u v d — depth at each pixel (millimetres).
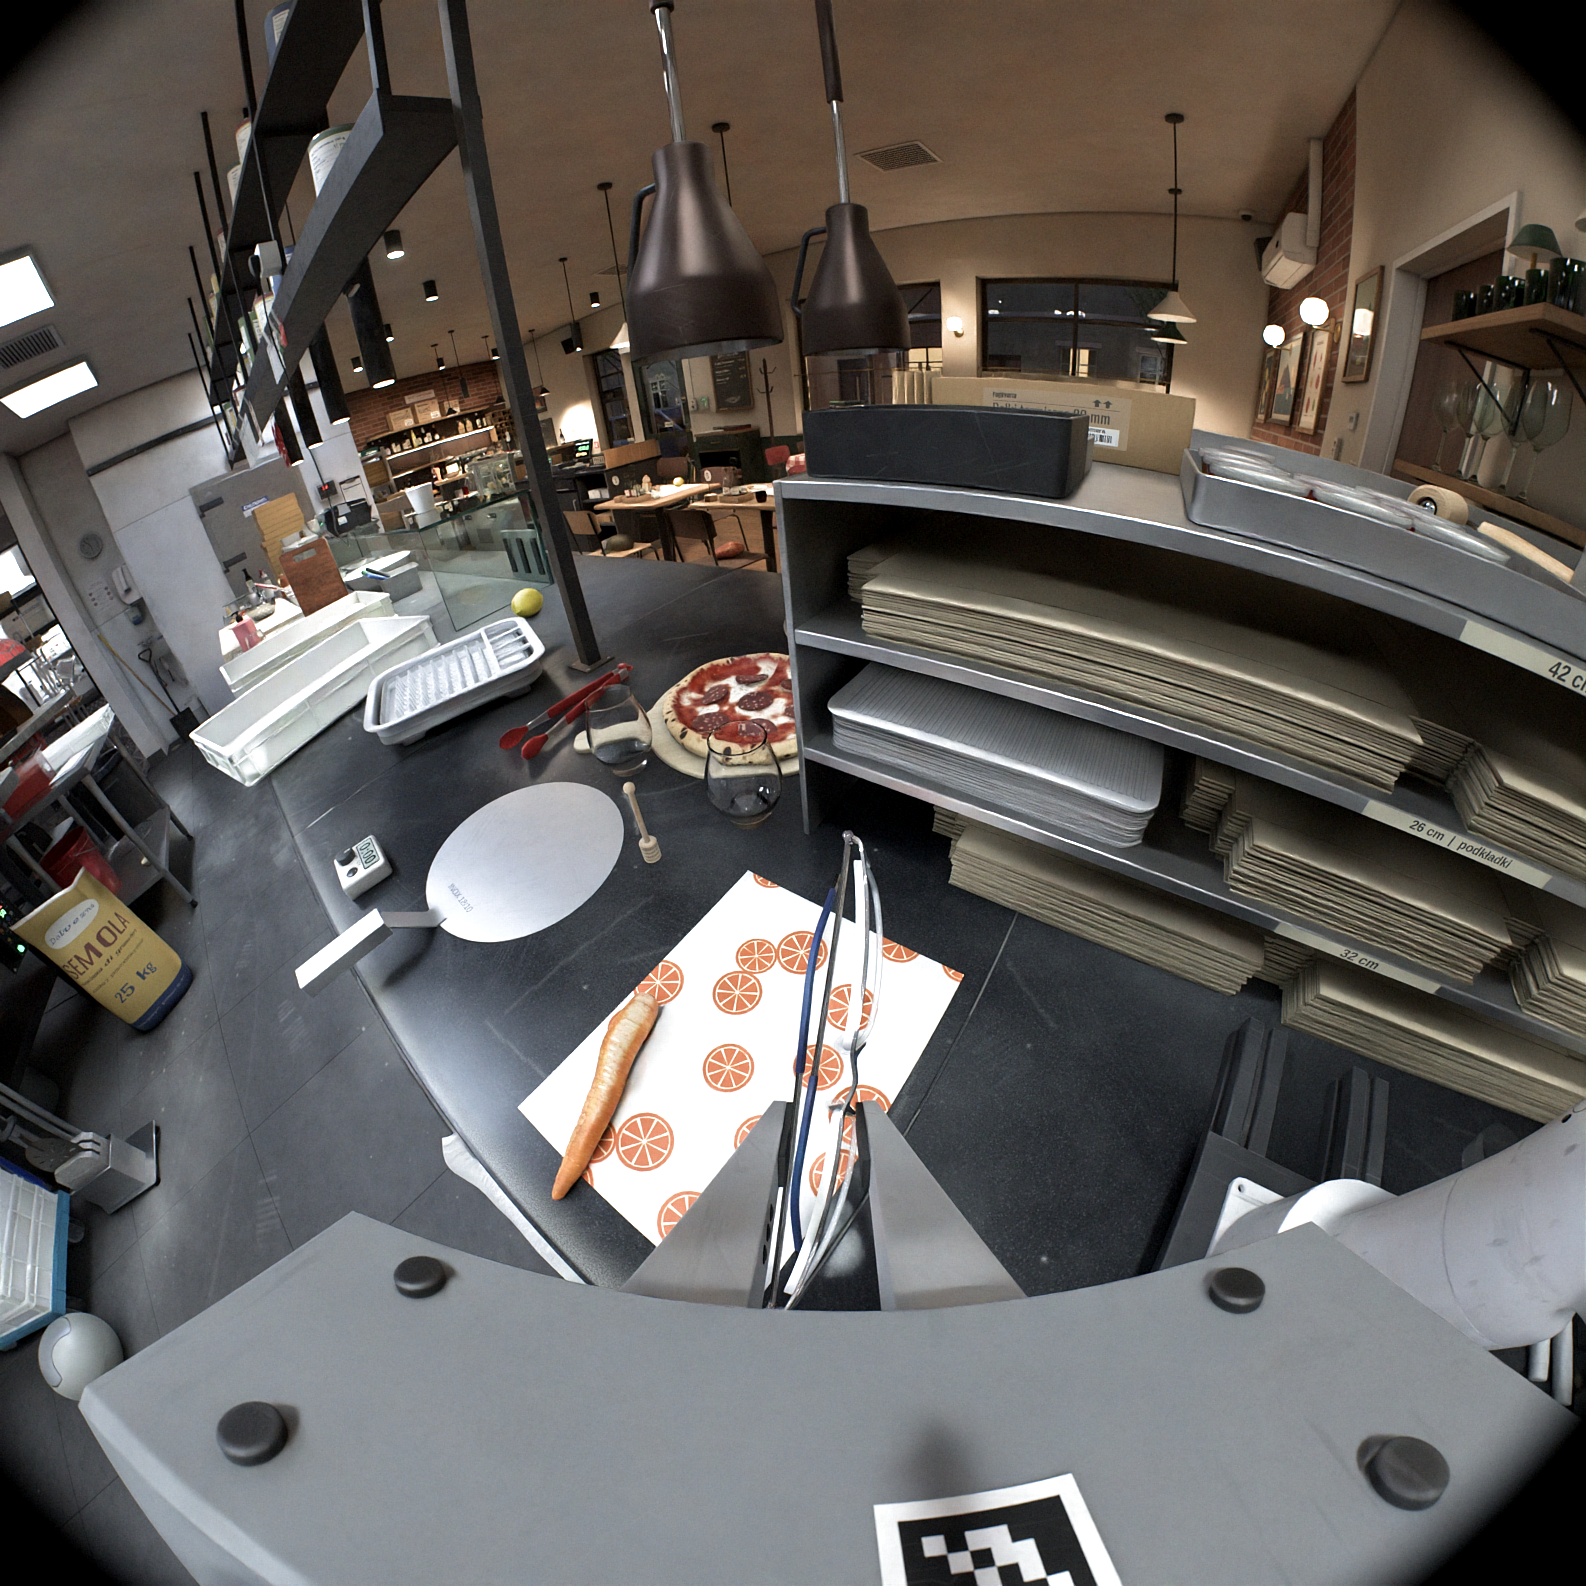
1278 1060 290
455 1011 462
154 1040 1258
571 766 763
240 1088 1167
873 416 313
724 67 1244
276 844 2147
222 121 599
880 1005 438
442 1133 1130
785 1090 389
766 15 924
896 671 537
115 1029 1267
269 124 481
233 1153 996
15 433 1379
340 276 830
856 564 464
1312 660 268
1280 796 327
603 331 6181
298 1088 1195
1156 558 430
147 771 3086
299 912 1779
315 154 463
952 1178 319
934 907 512
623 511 4653
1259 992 371
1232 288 2446
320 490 3773
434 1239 911
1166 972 411
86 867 1387
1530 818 147
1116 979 418
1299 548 204
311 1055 1288
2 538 1641
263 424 1965
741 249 405
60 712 2273
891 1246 74
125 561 2576
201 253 1232
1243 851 317
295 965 1568
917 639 397
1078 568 409
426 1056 423
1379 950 256
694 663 974
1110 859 378
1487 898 206
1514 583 123
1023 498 281
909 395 4687
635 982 481
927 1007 430
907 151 2098
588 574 1550
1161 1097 328
